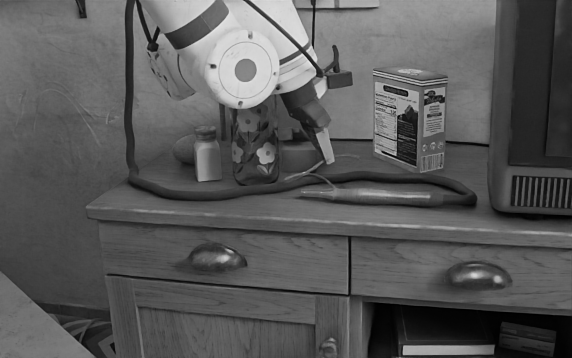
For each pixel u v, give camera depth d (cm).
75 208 173.1
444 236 99.0
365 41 142.0
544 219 99.8
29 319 87.2
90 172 168.6
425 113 119.1
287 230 104.8
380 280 105.0
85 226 174.1
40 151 170.3
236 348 116.6
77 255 177.7
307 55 95.5
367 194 107.2
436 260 101.7
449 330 120.3
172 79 93.4
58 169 170.7
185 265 112.8
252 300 111.8
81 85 161.5
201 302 114.4
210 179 123.4
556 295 98.8
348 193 108.2
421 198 105.3
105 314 180.1
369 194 107.2
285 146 127.1
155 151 162.2
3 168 174.9
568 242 94.7
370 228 101.4
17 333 83.8
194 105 156.0
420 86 117.4
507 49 91.1
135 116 160.6
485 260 99.8
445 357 117.0
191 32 80.7
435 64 140.0
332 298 108.0
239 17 95.7
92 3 154.2
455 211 104.4
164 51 93.0
